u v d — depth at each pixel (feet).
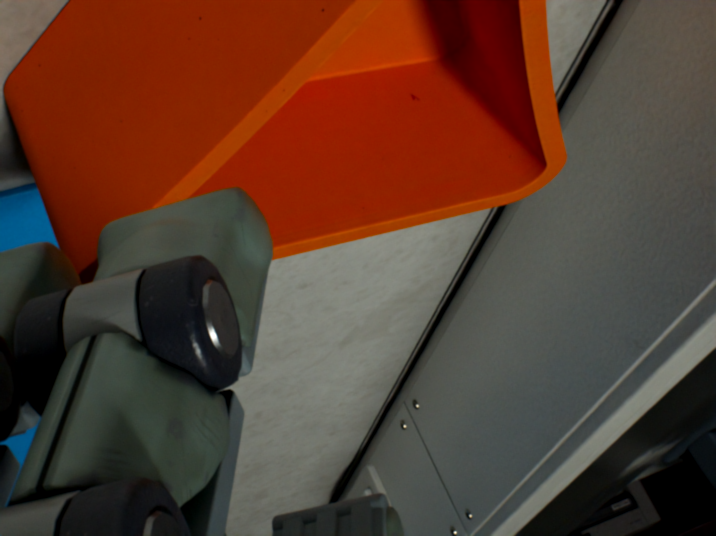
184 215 0.461
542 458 1.647
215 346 0.385
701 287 1.215
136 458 0.336
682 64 1.149
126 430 0.342
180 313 0.374
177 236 0.441
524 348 1.609
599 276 1.387
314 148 1.017
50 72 0.892
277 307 1.559
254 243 0.462
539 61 0.861
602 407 1.473
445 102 1.090
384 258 1.566
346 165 1.017
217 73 0.779
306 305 1.595
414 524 2.199
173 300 0.376
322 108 1.045
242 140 0.785
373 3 0.712
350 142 1.032
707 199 1.168
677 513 11.763
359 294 1.640
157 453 0.342
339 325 1.712
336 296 1.611
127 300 0.382
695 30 1.118
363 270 1.572
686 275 1.233
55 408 0.349
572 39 1.260
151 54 0.819
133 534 0.289
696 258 1.210
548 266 1.490
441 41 1.097
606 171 1.316
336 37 0.727
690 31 1.125
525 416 1.661
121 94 0.838
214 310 0.389
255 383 1.778
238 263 0.445
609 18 1.257
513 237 1.554
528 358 1.606
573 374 1.505
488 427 1.784
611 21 1.248
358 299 1.655
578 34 1.256
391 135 1.050
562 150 1.017
